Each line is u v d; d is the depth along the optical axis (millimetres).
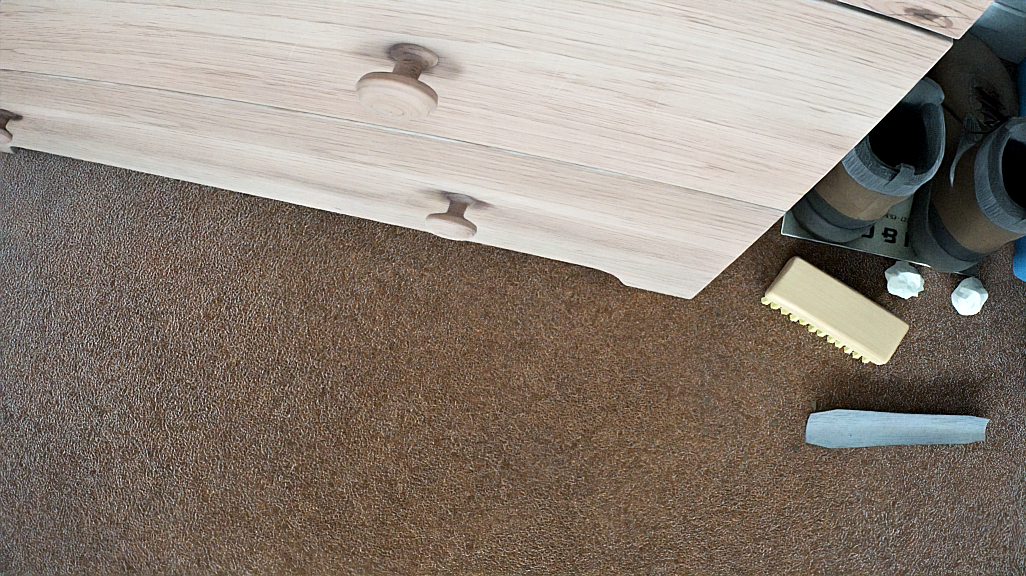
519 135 407
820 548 650
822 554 648
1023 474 654
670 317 710
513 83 344
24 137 676
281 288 731
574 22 277
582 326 711
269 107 451
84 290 739
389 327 718
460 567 661
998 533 640
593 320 712
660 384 696
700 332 706
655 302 714
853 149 563
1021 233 562
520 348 709
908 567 638
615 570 655
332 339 717
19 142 704
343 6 302
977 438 659
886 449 671
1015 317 696
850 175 582
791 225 724
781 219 730
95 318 731
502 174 478
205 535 674
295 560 667
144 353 720
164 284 737
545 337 710
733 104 310
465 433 692
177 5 326
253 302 729
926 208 675
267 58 373
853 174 578
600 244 589
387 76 314
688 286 664
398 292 726
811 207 674
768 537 656
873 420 674
